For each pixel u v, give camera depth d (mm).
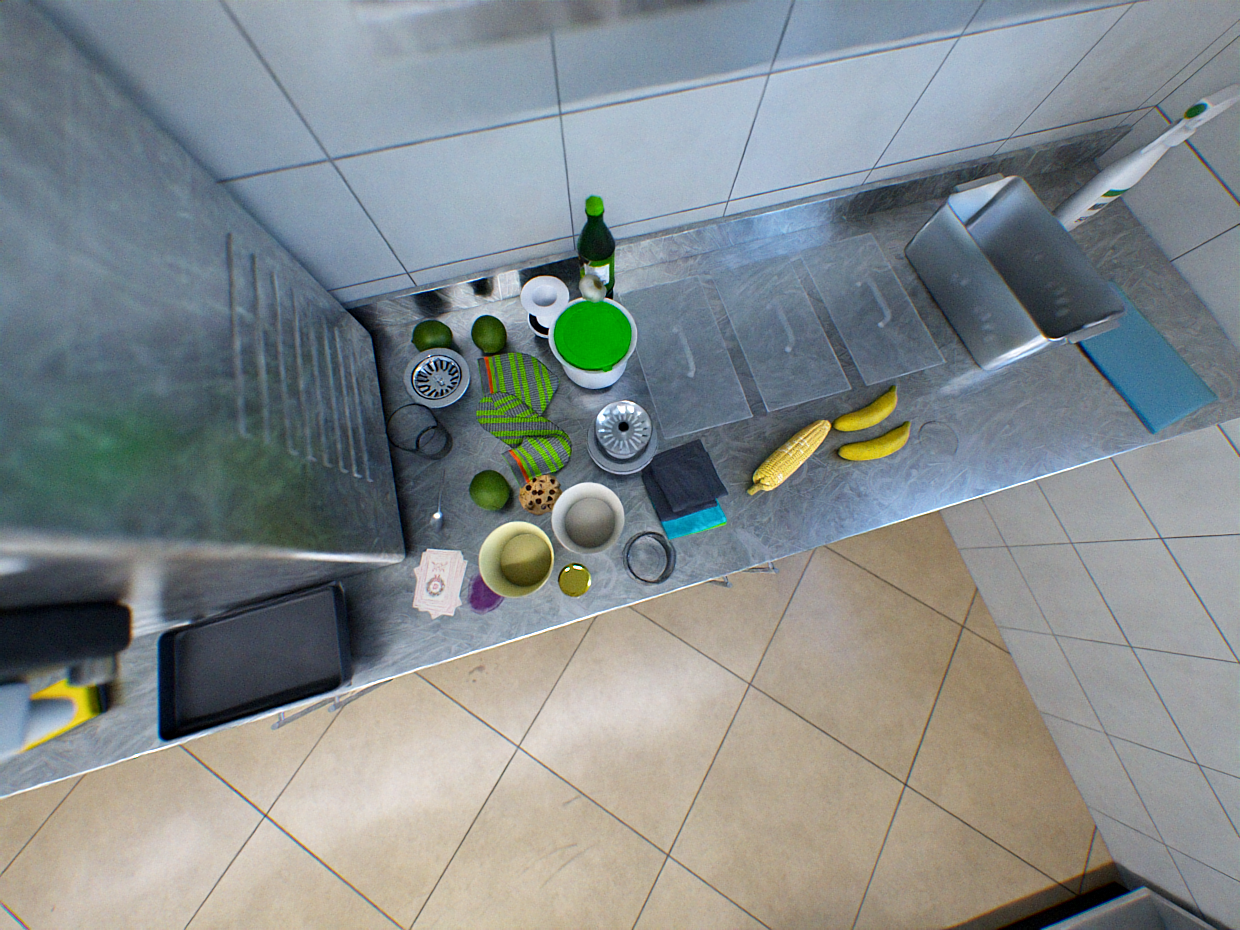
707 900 1281
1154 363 783
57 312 268
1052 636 1319
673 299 808
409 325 784
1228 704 963
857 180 790
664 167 645
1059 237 726
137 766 1352
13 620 309
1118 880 1310
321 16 388
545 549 673
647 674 1448
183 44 380
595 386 727
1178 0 622
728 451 727
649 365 769
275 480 416
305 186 524
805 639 1486
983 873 1310
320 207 554
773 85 571
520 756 1376
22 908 1251
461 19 222
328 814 1325
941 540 1587
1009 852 1326
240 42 389
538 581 660
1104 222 874
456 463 714
